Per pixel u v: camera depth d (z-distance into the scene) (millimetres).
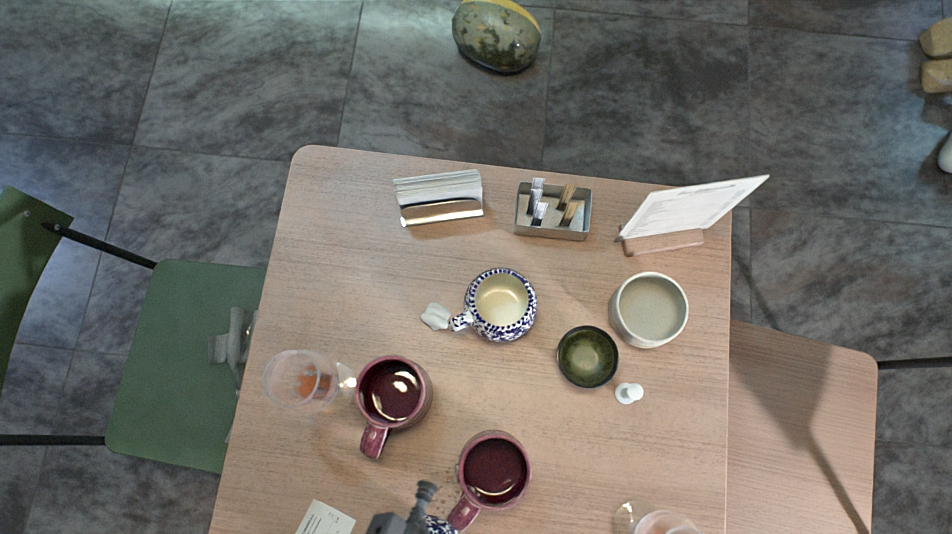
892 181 1779
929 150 1804
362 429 884
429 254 952
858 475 1145
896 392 1622
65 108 1855
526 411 889
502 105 1850
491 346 914
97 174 1798
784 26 1917
